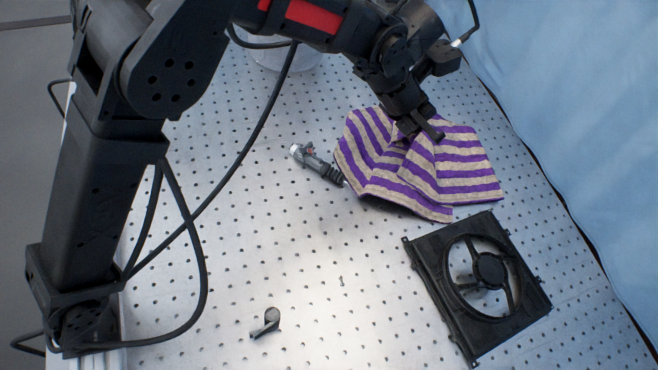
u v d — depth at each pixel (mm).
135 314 461
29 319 1018
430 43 454
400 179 605
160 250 368
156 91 209
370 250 572
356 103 743
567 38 619
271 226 566
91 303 324
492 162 719
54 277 290
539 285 578
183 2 180
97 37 200
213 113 669
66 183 253
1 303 1025
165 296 481
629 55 524
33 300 1050
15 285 1062
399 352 493
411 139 657
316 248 559
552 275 599
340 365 472
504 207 662
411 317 523
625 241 583
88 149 225
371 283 543
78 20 217
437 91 809
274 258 539
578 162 649
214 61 225
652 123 511
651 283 535
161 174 268
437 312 533
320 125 695
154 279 491
